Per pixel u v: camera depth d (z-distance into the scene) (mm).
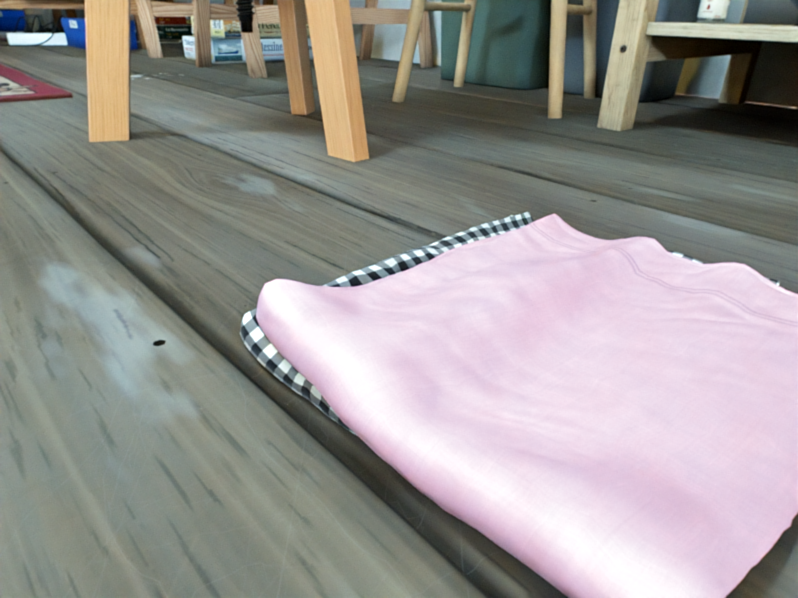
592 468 205
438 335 270
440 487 201
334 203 568
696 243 493
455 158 752
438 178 664
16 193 571
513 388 269
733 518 200
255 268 423
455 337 275
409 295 331
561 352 304
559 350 305
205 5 1657
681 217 555
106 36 740
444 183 646
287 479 235
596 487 190
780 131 996
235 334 337
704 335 318
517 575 199
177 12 2035
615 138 900
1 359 309
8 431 258
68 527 212
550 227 460
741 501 211
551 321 322
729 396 267
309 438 259
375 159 739
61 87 1276
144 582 192
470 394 255
